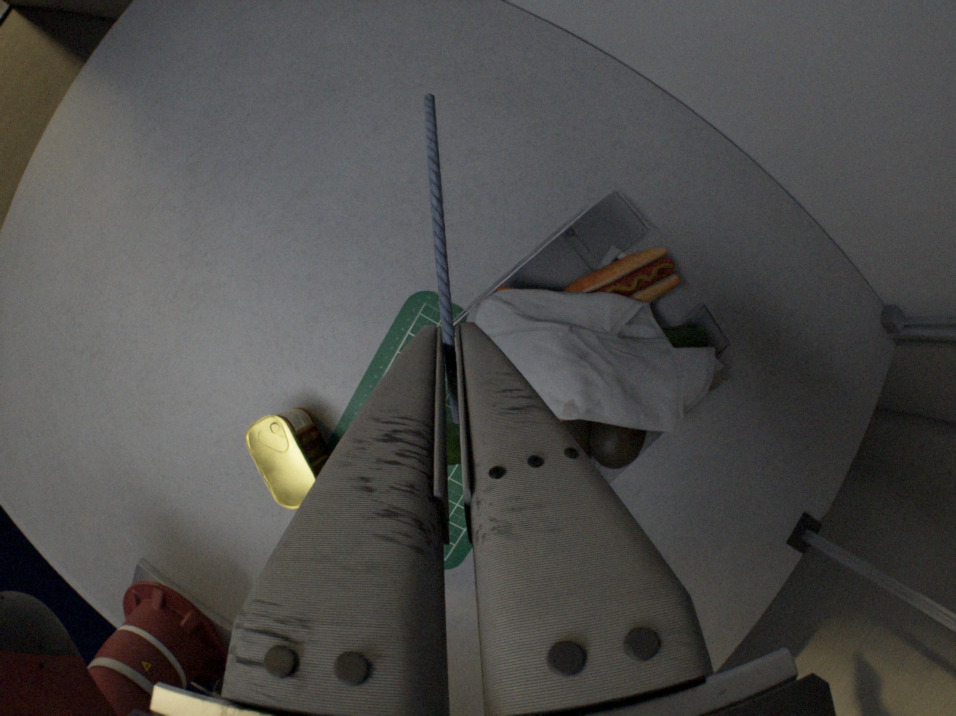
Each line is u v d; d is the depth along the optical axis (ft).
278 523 1.663
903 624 1.836
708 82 1.394
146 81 1.480
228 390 1.617
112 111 1.478
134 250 1.549
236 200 1.566
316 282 1.609
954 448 2.140
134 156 1.513
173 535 1.643
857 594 2.507
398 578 0.171
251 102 1.535
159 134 1.514
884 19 0.546
